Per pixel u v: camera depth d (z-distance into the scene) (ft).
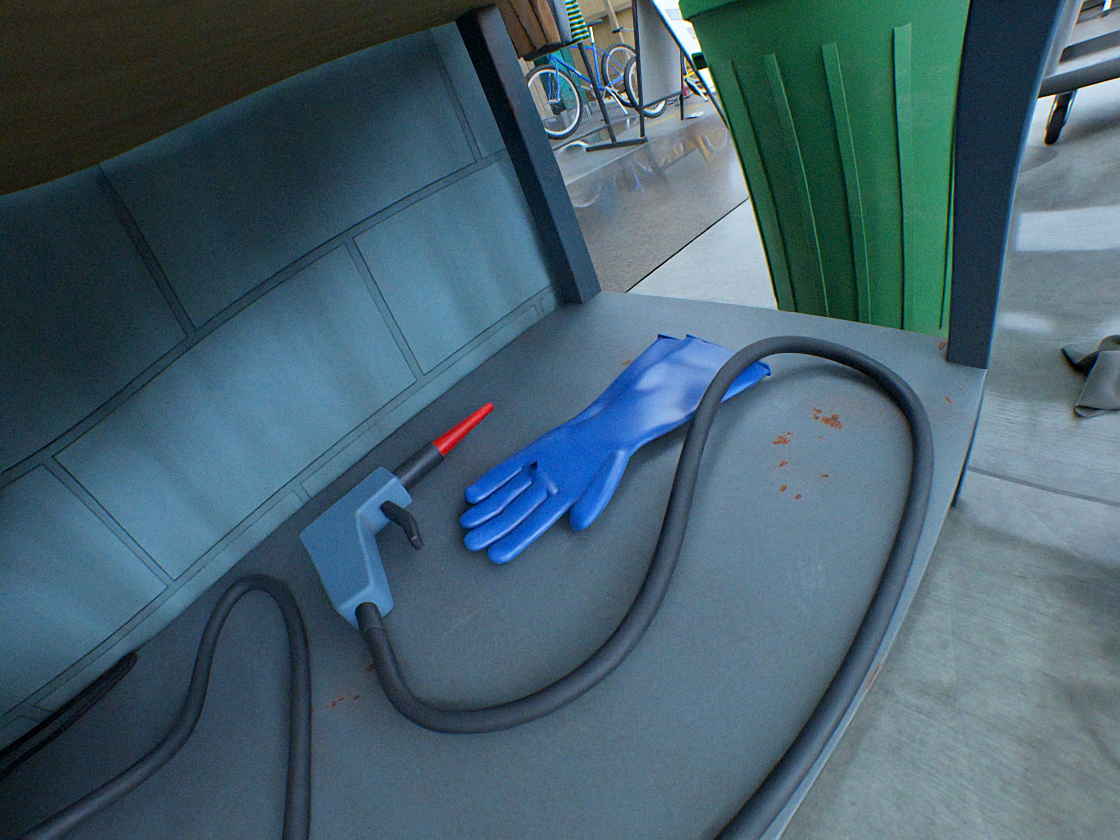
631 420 1.458
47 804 1.012
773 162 1.907
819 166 1.729
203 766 0.963
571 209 2.148
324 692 1.085
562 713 0.894
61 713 1.251
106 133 0.960
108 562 1.357
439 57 1.768
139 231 1.255
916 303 1.880
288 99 1.455
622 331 1.998
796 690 0.762
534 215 2.166
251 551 1.677
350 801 0.823
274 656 1.225
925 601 1.265
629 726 0.829
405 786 0.834
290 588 1.444
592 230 5.213
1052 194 2.797
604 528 1.249
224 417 1.593
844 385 1.325
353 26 1.194
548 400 1.789
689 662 0.894
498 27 1.689
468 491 1.460
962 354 1.171
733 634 0.906
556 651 1.016
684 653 0.914
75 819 0.788
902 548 0.834
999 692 0.990
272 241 1.573
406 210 1.876
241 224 1.483
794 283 2.272
